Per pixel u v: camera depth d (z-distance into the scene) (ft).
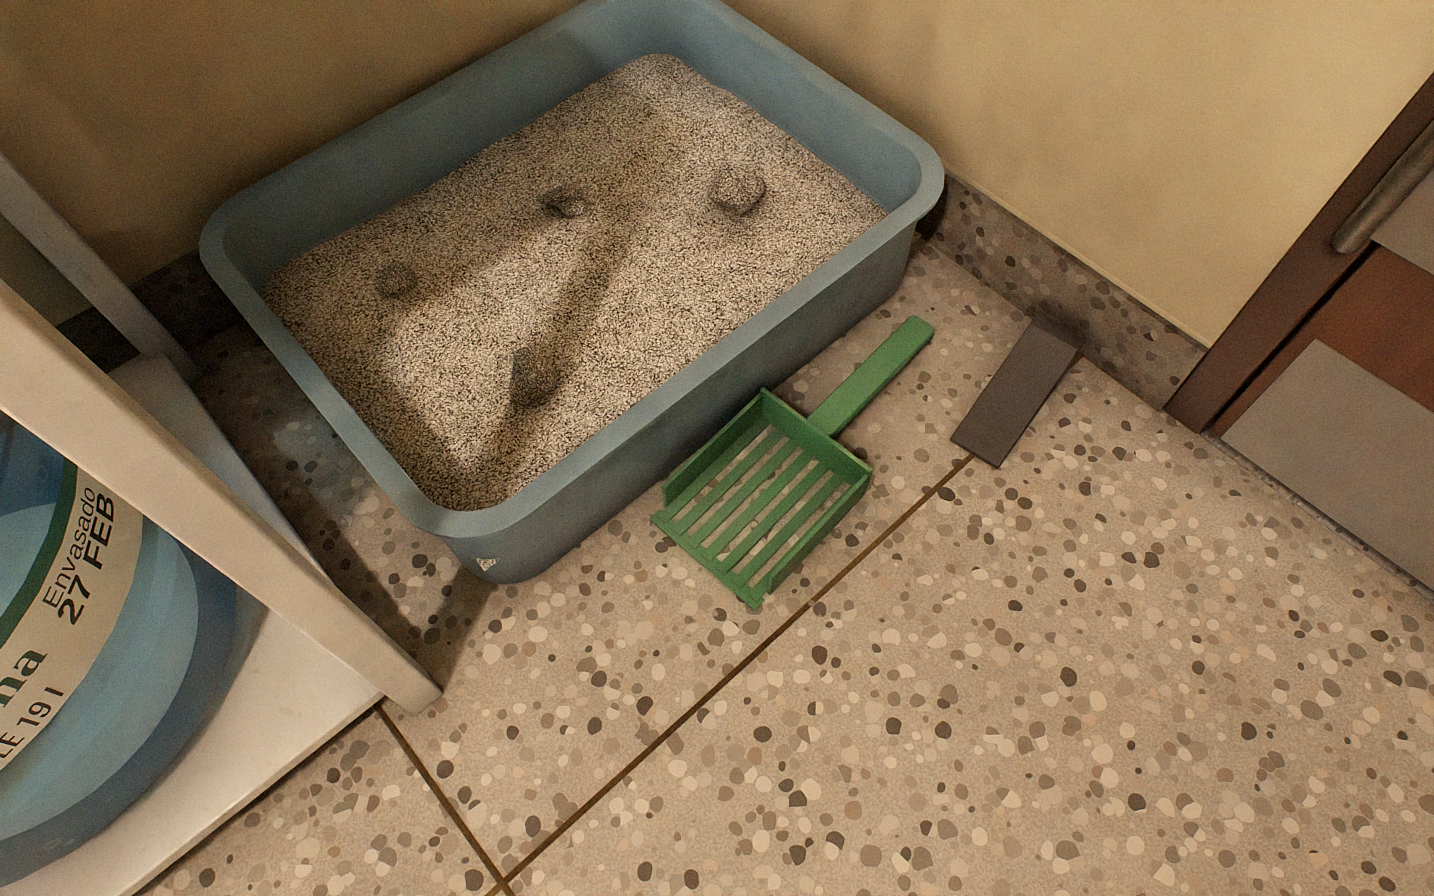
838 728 1.827
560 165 2.404
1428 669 1.868
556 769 1.795
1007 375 2.165
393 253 2.259
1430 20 1.326
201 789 1.655
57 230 1.800
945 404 2.202
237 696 1.738
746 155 2.420
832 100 2.228
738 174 2.252
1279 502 2.059
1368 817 1.732
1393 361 1.674
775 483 2.092
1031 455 2.129
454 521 1.669
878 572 1.991
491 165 2.419
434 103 2.239
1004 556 2.005
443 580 1.996
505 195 2.369
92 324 2.088
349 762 1.807
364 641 1.505
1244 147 1.640
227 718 1.718
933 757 1.796
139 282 2.110
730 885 1.688
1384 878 1.681
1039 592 1.962
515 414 2.020
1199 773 1.774
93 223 1.957
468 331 2.142
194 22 1.834
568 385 2.065
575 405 2.040
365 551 2.033
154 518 1.010
